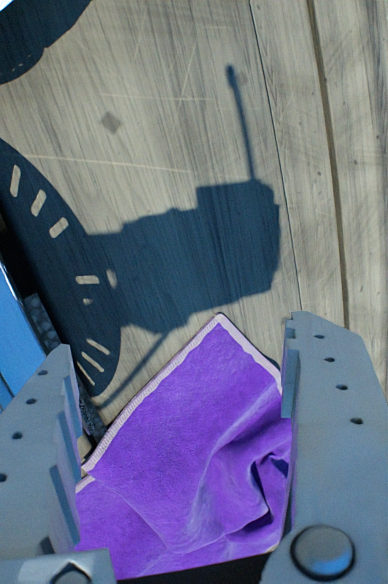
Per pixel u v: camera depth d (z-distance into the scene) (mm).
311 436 56
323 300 755
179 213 223
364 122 649
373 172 697
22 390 87
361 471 51
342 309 789
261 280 265
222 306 259
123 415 251
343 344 97
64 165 188
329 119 624
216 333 262
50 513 59
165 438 267
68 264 207
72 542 75
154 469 261
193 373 265
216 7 189
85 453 255
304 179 637
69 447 84
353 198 698
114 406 251
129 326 235
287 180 624
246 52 205
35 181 185
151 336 244
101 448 246
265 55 533
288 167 616
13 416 79
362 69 609
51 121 178
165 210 219
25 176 182
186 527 272
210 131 213
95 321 225
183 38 189
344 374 86
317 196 661
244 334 275
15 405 82
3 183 179
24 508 59
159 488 261
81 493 261
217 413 280
